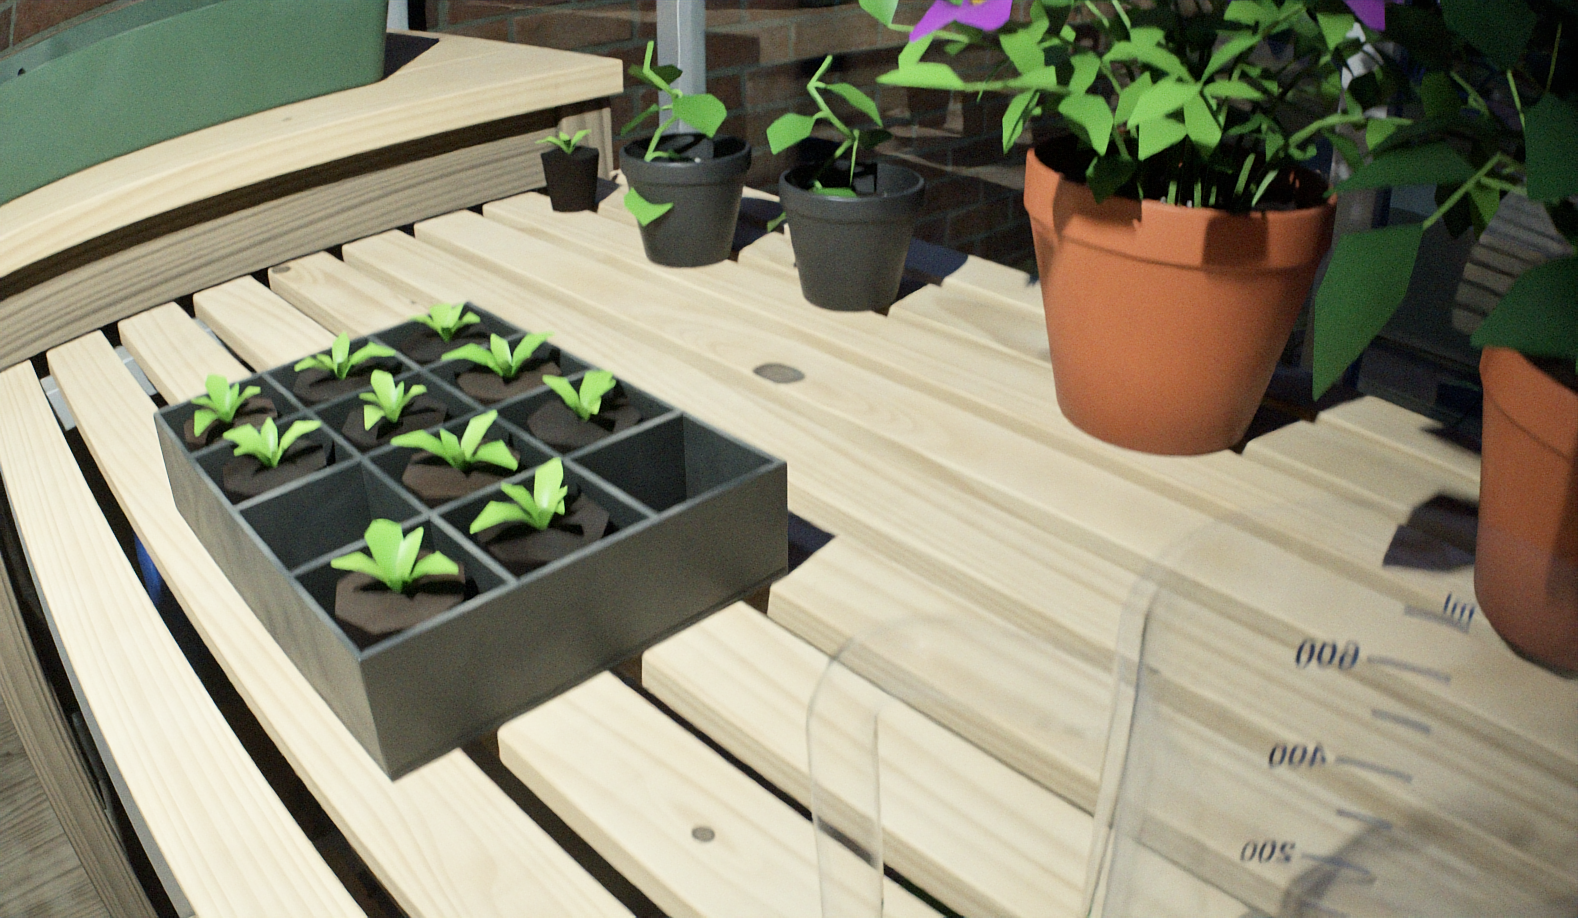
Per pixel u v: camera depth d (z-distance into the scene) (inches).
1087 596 16.94
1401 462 20.52
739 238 30.51
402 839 12.60
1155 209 17.65
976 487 20.03
